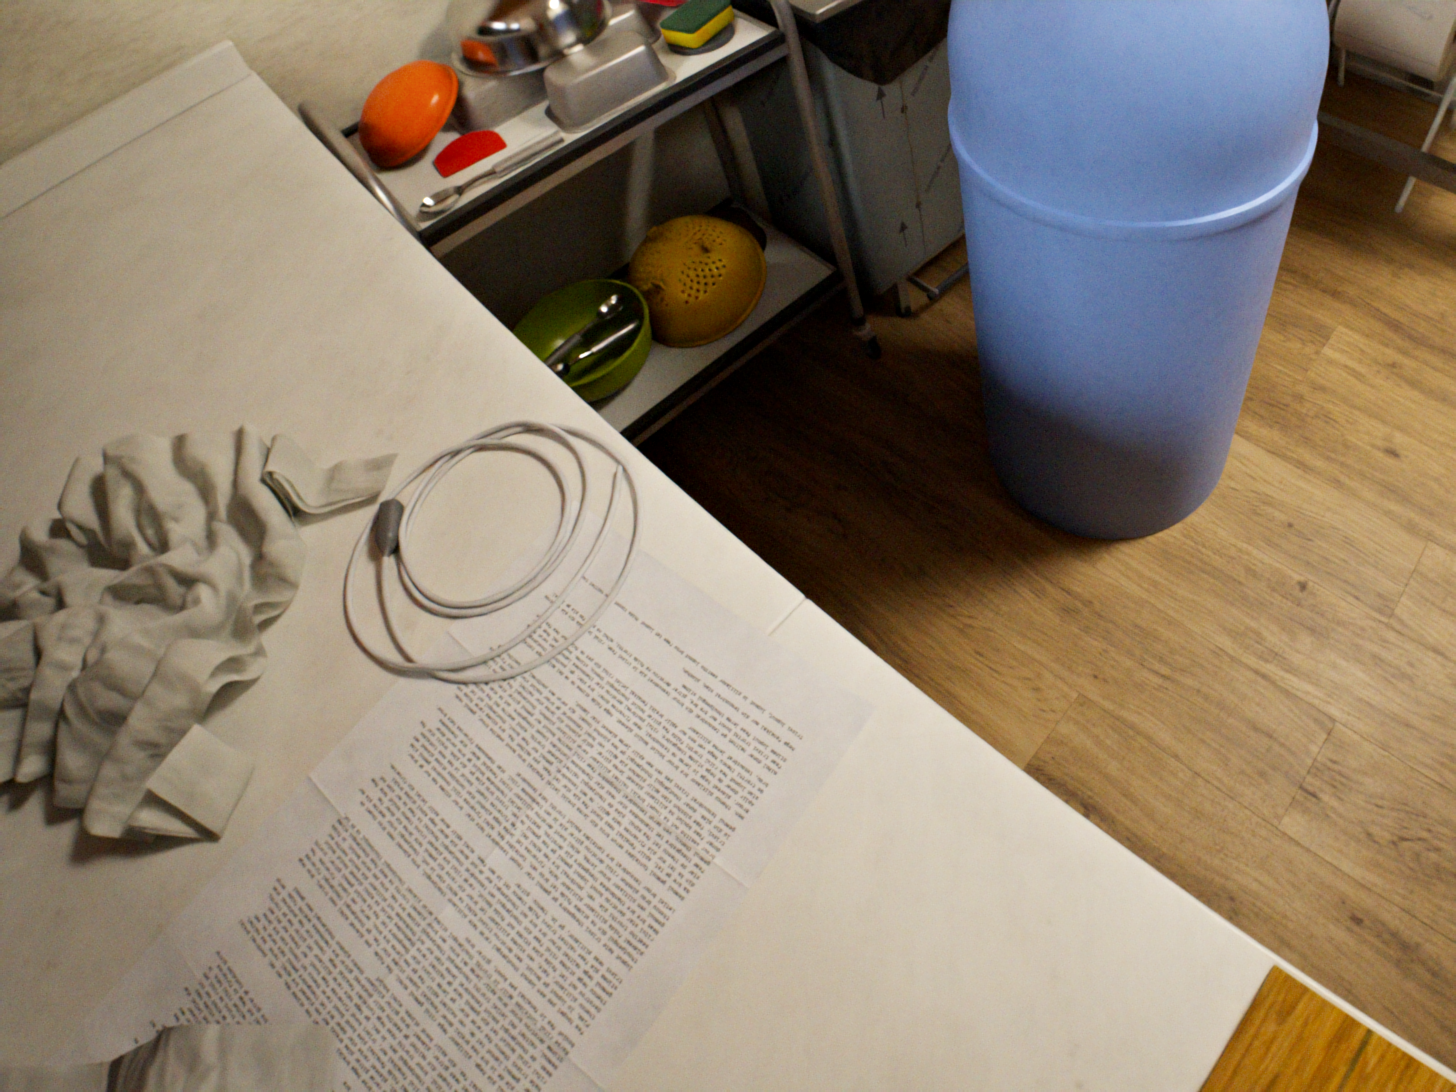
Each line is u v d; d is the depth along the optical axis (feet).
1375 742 4.066
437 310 2.212
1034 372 3.971
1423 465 5.174
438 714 1.478
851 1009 1.177
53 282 2.336
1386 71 7.914
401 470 1.859
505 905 1.258
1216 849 3.765
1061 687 4.329
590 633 1.601
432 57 3.882
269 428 1.939
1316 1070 1.092
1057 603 4.649
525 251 4.785
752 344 4.900
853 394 5.659
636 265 4.810
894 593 4.704
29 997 1.055
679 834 1.352
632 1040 1.133
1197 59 2.718
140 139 2.896
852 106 4.673
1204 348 3.735
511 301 4.844
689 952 1.226
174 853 1.260
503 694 1.511
